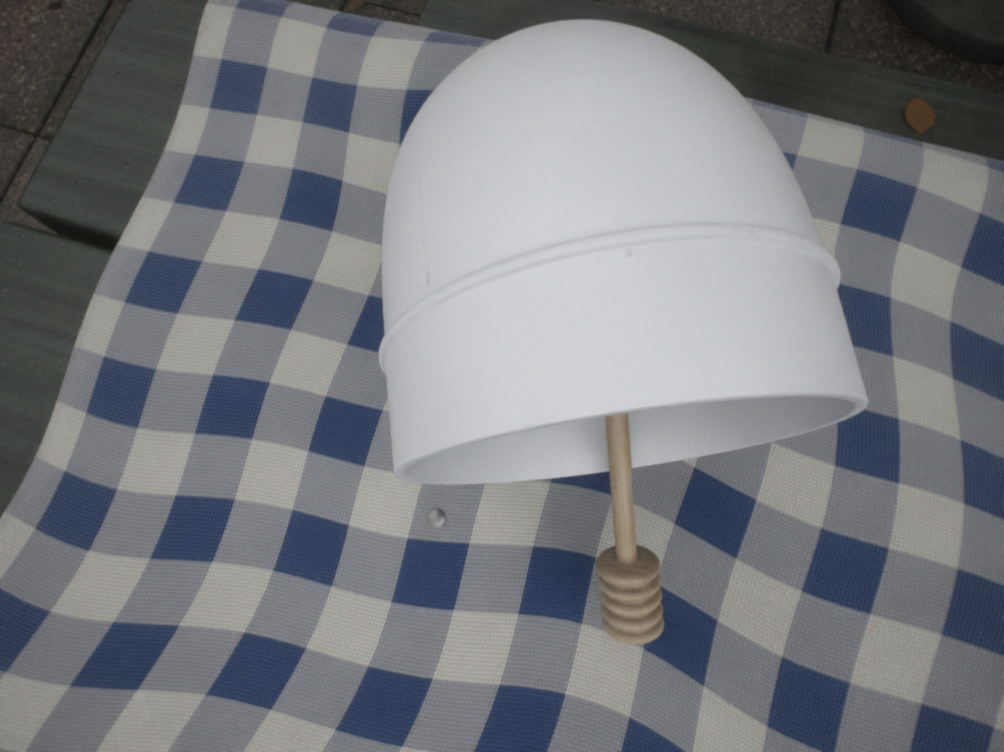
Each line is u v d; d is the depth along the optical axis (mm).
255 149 259
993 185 237
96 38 1196
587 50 105
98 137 266
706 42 621
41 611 218
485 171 98
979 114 592
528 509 221
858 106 598
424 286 102
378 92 256
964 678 204
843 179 241
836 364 90
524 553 218
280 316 242
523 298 88
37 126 1152
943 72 1116
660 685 206
